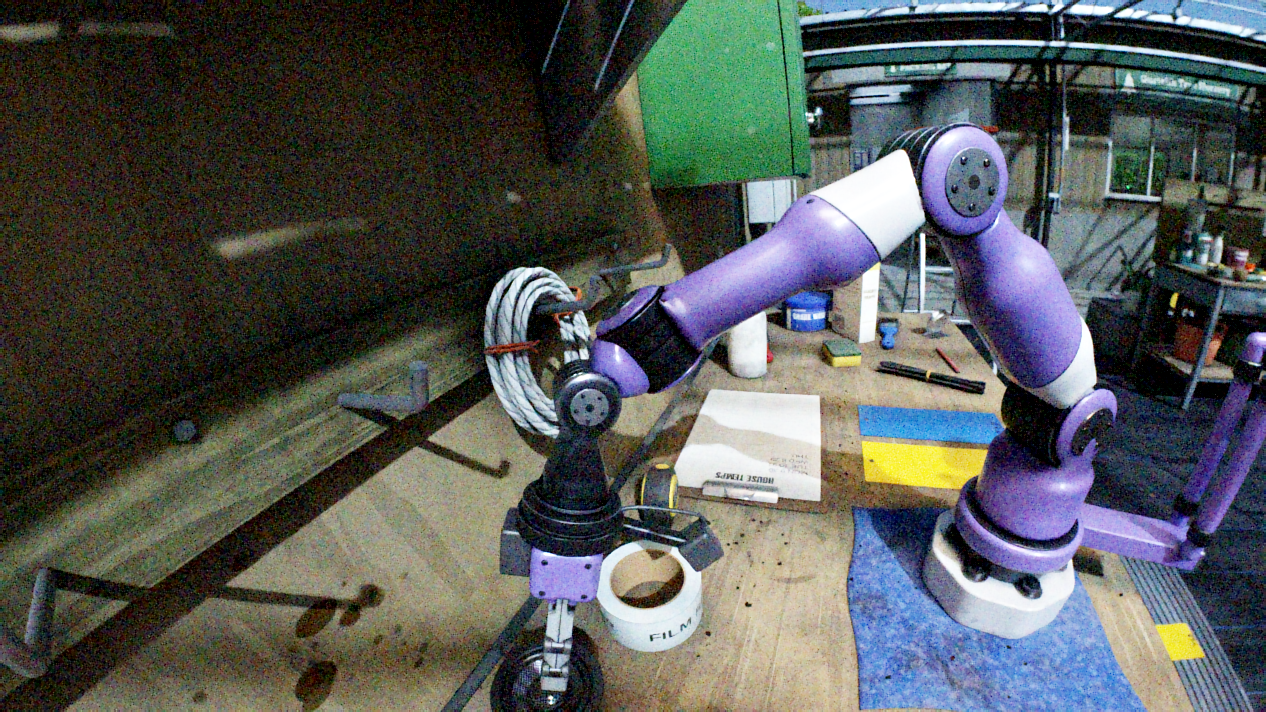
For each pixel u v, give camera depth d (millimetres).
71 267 102
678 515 526
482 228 331
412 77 250
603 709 306
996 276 205
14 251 81
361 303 239
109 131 106
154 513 122
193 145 141
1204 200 1309
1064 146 3181
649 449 678
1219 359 1452
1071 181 3279
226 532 150
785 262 211
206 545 141
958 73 3410
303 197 198
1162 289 1768
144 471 120
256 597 176
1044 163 3357
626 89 550
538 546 233
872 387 754
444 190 291
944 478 491
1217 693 348
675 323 226
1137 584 649
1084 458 233
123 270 122
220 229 160
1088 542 270
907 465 532
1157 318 1828
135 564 112
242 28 146
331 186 212
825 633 339
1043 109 3144
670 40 536
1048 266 192
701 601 377
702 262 935
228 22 139
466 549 328
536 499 250
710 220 990
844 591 377
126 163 116
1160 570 647
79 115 93
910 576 372
